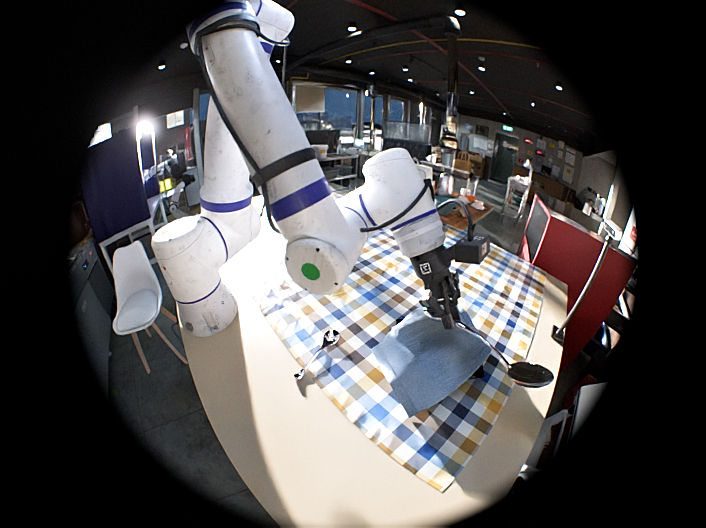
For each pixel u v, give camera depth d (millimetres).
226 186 480
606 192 3448
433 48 2024
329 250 296
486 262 859
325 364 479
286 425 344
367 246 939
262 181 264
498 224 3564
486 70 2257
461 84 3633
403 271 795
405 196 372
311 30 1690
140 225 1657
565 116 2457
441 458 276
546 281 740
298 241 303
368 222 415
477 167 7213
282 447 301
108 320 1097
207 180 464
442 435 321
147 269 1100
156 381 987
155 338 1305
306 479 247
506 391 379
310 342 530
